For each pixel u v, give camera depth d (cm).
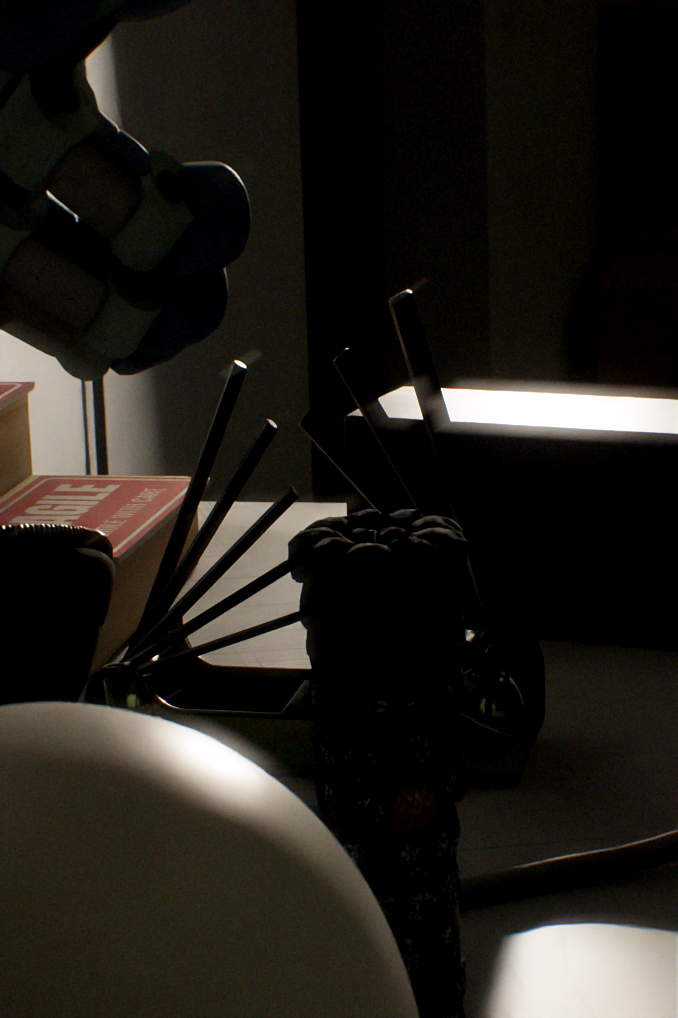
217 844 21.7
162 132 136.7
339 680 33.4
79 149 34.6
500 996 36.1
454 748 33.8
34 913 20.5
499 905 39.5
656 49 403.7
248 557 62.2
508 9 288.3
